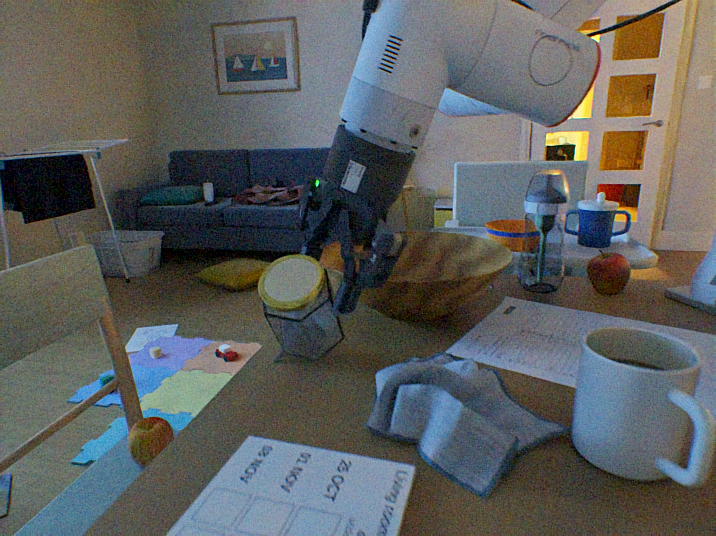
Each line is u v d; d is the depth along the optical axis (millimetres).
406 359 561
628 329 403
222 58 4108
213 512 337
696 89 3397
